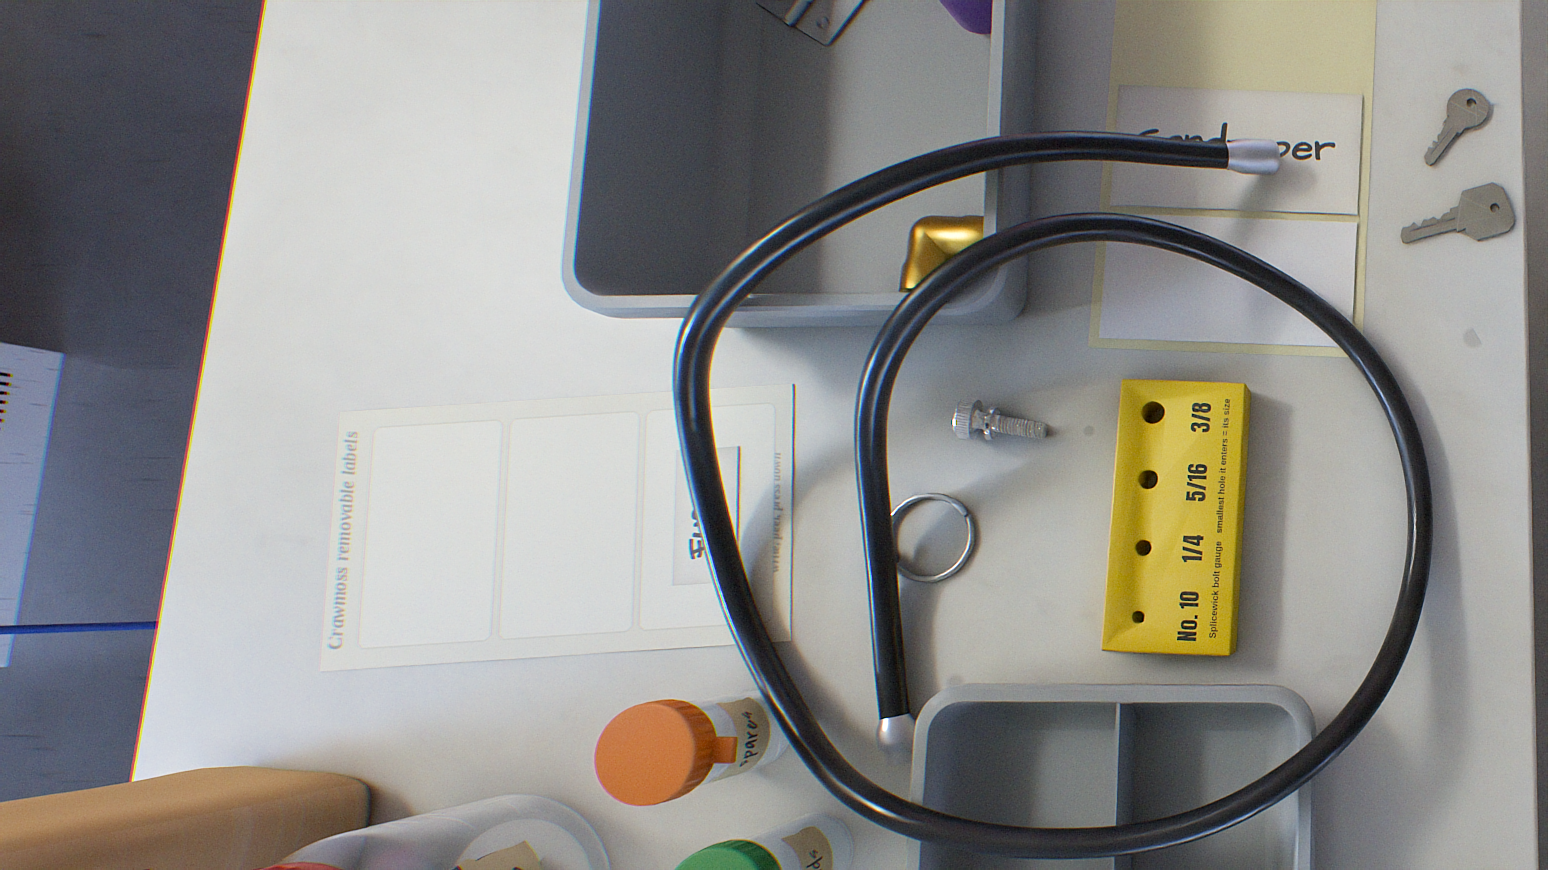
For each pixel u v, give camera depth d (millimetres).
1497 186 373
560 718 347
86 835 267
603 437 360
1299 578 354
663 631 351
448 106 378
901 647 344
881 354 301
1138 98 378
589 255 312
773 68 377
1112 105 379
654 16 341
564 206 373
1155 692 317
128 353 884
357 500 357
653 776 291
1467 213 371
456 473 358
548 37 382
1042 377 364
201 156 910
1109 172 375
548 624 351
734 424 361
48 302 890
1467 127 376
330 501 357
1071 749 343
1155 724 343
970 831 299
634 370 364
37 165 908
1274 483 359
